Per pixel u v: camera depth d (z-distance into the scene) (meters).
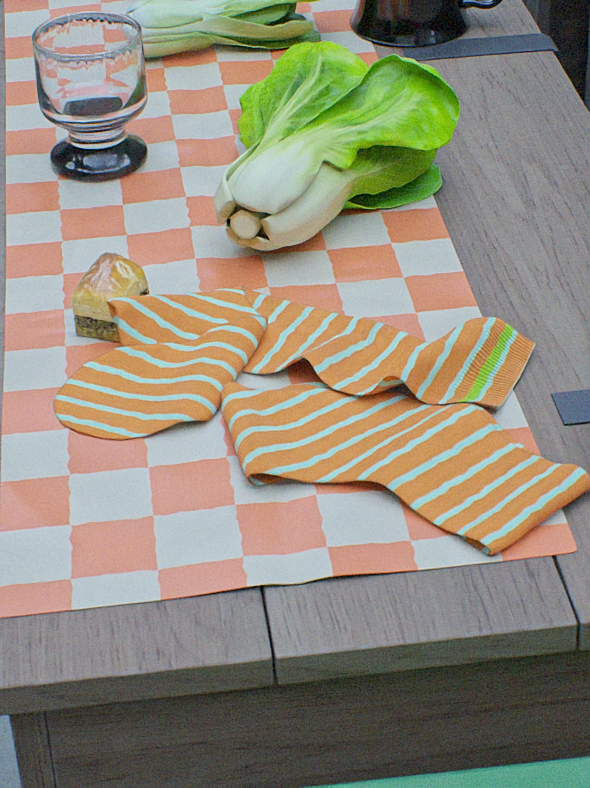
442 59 1.460
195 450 1.035
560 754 0.978
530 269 1.189
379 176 1.243
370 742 0.954
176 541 0.969
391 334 1.119
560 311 1.146
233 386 1.054
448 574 0.942
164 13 1.447
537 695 0.951
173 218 1.255
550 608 0.918
